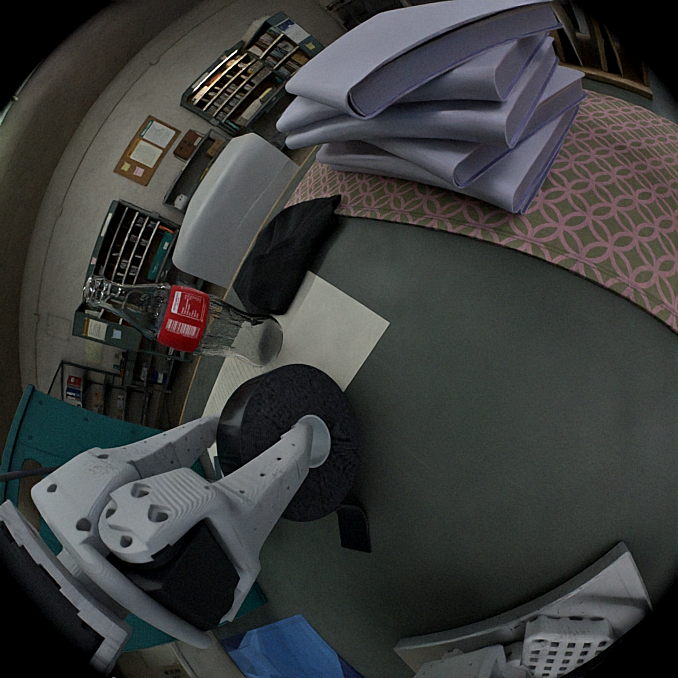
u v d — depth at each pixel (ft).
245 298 0.967
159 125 5.484
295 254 0.696
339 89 0.200
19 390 4.410
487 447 0.327
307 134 0.503
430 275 0.468
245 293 0.980
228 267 1.854
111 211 5.533
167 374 10.760
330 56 0.302
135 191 6.540
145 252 7.723
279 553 0.535
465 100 0.205
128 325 6.931
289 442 0.279
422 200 0.508
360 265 0.598
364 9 4.244
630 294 0.199
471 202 0.424
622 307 0.215
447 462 0.361
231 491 0.178
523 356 0.325
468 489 0.324
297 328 0.693
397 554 0.354
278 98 6.600
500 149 0.263
